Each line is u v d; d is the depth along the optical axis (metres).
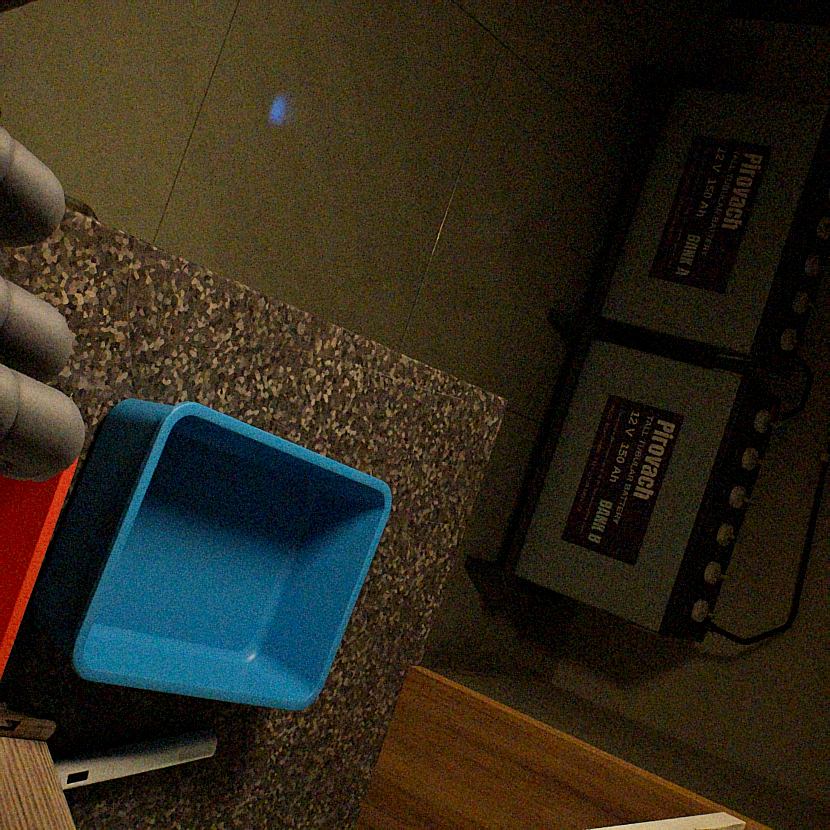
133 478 0.695
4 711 0.681
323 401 0.877
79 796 0.786
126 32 1.691
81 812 0.791
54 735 0.758
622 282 2.621
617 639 2.808
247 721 0.895
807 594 2.611
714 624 2.528
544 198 2.560
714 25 2.935
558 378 2.769
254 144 1.919
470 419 1.021
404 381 0.942
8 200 0.163
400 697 1.035
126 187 1.753
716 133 2.579
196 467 0.792
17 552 0.646
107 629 0.765
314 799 0.980
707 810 0.886
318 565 0.873
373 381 0.914
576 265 2.716
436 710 1.015
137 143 1.749
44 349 0.163
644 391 2.544
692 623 2.501
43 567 0.722
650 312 2.574
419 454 0.979
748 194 2.512
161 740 0.822
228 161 1.887
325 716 0.966
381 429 0.935
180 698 0.836
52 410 0.150
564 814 0.940
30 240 0.169
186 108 1.801
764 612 2.650
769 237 2.473
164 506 0.779
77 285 0.694
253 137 1.914
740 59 2.934
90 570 0.693
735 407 2.434
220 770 0.885
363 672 0.990
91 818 0.799
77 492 0.721
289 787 0.952
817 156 2.452
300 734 0.947
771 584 2.655
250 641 0.871
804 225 2.462
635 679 2.767
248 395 0.819
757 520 2.699
